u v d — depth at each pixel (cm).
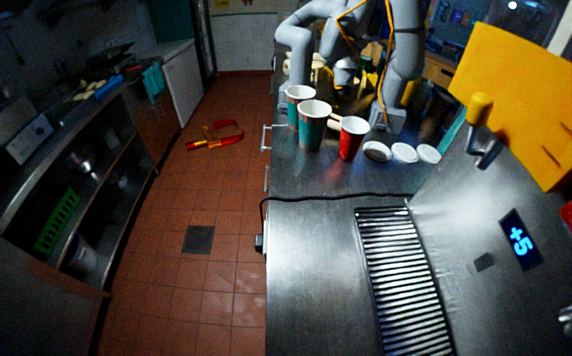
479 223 24.1
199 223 143.3
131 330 89.2
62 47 93.7
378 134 66.9
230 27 271.4
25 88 72.3
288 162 56.0
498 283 19.0
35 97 81.2
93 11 112.0
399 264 35.4
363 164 56.4
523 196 16.9
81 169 95.5
